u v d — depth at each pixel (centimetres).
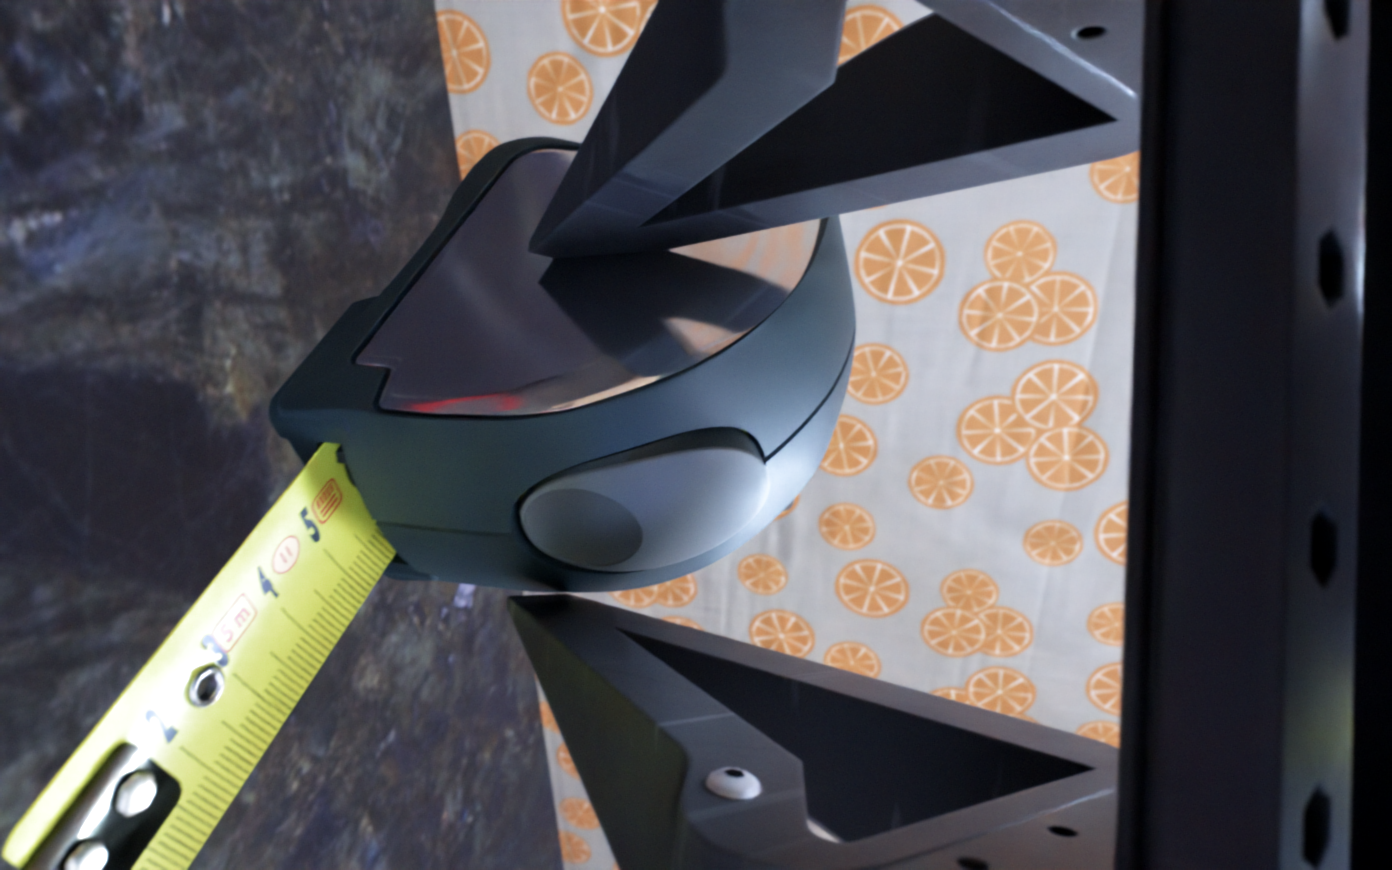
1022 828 7.3
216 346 32.7
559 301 12.6
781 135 11.2
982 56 10.0
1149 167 5.7
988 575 51.4
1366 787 6.4
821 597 55.2
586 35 43.0
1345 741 5.2
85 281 27.4
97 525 28.7
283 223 35.5
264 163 34.1
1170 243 5.5
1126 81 8.5
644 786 8.7
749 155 11.4
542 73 44.4
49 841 9.4
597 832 72.1
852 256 44.7
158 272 30.0
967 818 7.4
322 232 37.8
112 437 28.9
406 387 11.8
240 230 33.3
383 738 46.3
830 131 10.9
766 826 6.8
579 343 11.9
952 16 7.4
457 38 44.7
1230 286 5.0
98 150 27.4
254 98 33.3
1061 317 43.5
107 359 28.4
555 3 42.7
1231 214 5.0
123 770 10.2
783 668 11.0
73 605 28.1
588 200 11.3
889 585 53.5
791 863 6.3
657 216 12.1
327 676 41.2
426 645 49.6
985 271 43.4
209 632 11.2
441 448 11.5
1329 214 5.1
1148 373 5.6
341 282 39.3
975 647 54.0
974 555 51.0
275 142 34.6
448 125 46.5
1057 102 9.5
